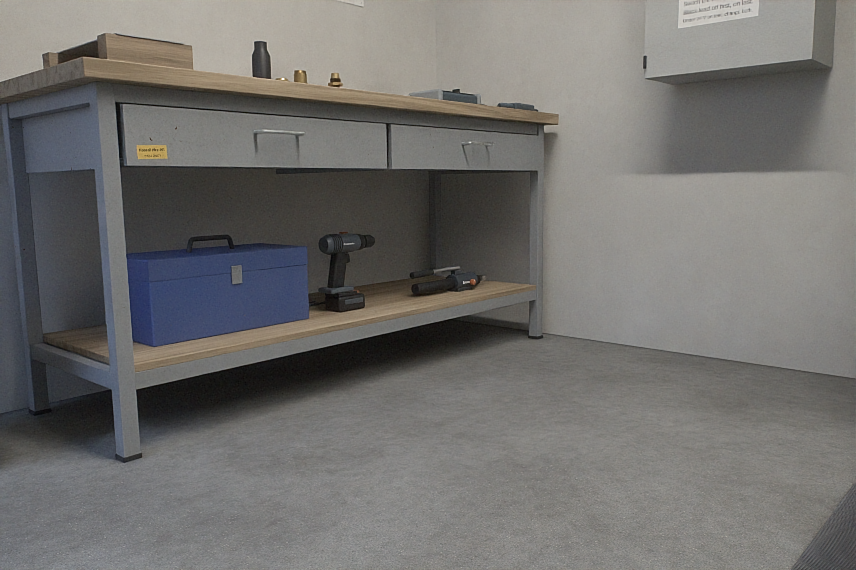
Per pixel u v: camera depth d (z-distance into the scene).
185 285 1.865
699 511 1.349
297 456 1.654
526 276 3.024
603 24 2.667
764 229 2.371
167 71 1.588
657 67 2.317
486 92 3.054
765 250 2.377
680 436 1.749
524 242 3.011
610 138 2.700
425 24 3.148
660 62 2.309
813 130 2.242
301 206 2.727
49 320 2.084
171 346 1.822
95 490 1.482
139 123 1.581
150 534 1.289
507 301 2.703
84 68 1.457
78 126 1.671
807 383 2.191
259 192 2.582
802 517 1.319
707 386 2.174
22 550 1.238
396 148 2.178
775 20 2.071
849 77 2.161
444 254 3.314
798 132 2.271
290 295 2.120
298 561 1.189
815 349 2.309
